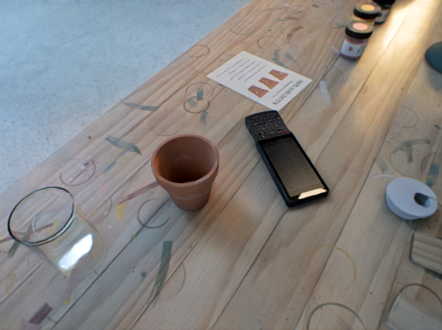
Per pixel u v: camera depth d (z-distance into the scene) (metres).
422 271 0.398
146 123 0.595
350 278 0.397
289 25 0.810
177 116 0.603
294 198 0.455
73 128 1.740
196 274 0.409
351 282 0.394
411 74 0.659
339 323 0.365
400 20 0.805
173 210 0.471
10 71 2.136
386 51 0.717
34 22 2.589
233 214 0.463
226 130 0.573
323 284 0.394
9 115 1.838
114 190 0.499
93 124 0.600
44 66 2.156
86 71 2.092
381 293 0.384
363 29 0.649
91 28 2.475
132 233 0.450
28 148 1.657
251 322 0.370
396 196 0.442
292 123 0.578
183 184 0.381
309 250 0.423
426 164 0.506
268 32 0.792
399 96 0.615
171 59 2.136
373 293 0.384
